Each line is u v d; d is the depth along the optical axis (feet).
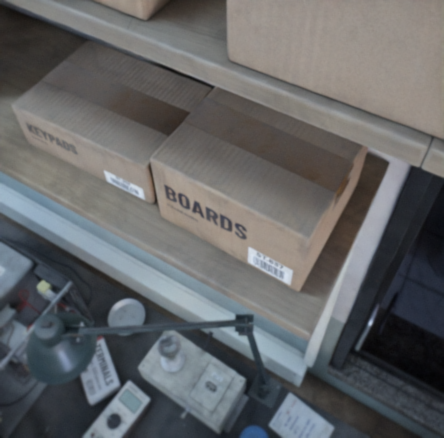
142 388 4.596
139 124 2.160
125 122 2.166
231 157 1.879
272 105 1.121
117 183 2.221
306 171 1.838
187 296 4.804
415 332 4.490
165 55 1.194
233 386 4.358
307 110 1.076
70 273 5.326
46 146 2.333
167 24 1.227
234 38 1.079
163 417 4.443
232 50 1.106
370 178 2.312
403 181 2.433
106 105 2.230
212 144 1.920
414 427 4.336
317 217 1.711
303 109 1.080
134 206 2.194
